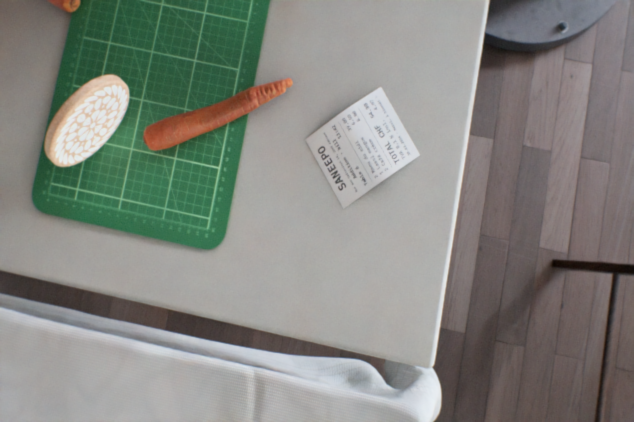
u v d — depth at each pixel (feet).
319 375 2.252
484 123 4.512
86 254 2.005
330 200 2.000
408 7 2.066
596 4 4.429
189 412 1.934
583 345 4.313
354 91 2.039
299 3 2.079
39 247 2.013
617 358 4.295
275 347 4.377
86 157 1.985
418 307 1.953
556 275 4.373
